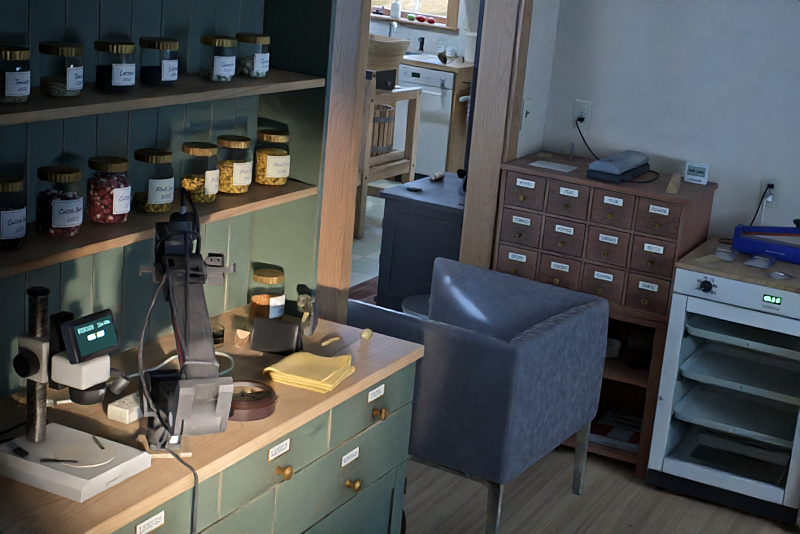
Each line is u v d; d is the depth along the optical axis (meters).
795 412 4.601
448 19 9.222
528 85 4.636
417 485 4.260
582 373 4.032
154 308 2.762
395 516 3.032
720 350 4.670
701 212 4.517
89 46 2.416
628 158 4.518
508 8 4.415
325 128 2.932
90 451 2.121
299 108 2.939
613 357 4.674
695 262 4.236
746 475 4.354
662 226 4.322
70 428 2.204
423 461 3.791
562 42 4.786
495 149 4.536
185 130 2.741
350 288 6.373
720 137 4.619
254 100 2.960
